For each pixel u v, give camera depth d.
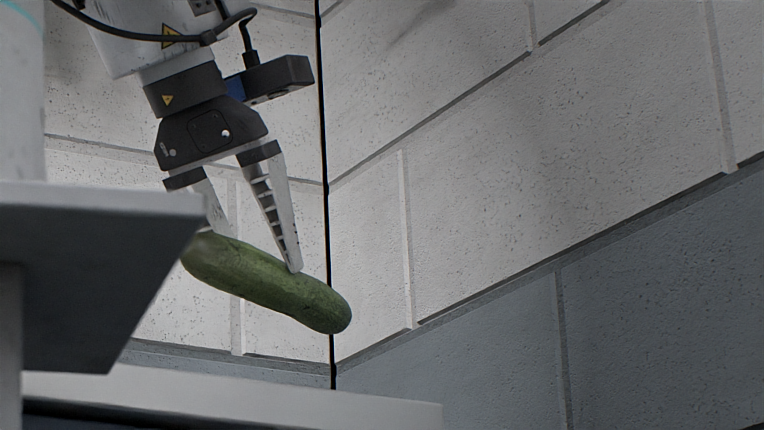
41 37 0.812
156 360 1.828
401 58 1.860
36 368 0.892
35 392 1.055
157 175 1.894
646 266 1.457
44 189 0.688
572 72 1.583
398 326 1.798
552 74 1.611
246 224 1.918
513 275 1.630
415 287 1.779
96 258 0.739
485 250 1.675
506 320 1.629
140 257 0.737
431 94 1.797
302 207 1.953
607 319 1.495
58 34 1.899
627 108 1.505
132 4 1.358
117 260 0.741
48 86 1.875
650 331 1.442
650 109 1.476
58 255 0.736
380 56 1.900
